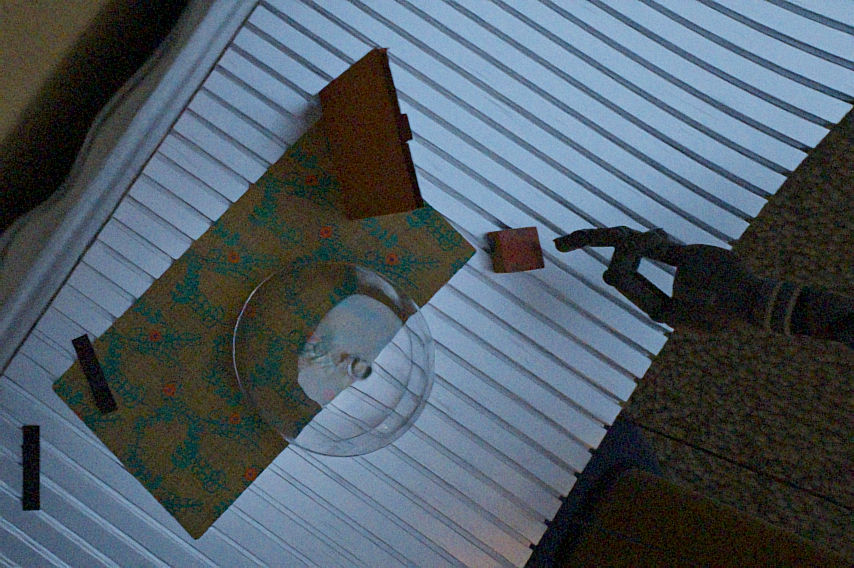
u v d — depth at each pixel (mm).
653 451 1722
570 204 1124
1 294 524
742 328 1906
